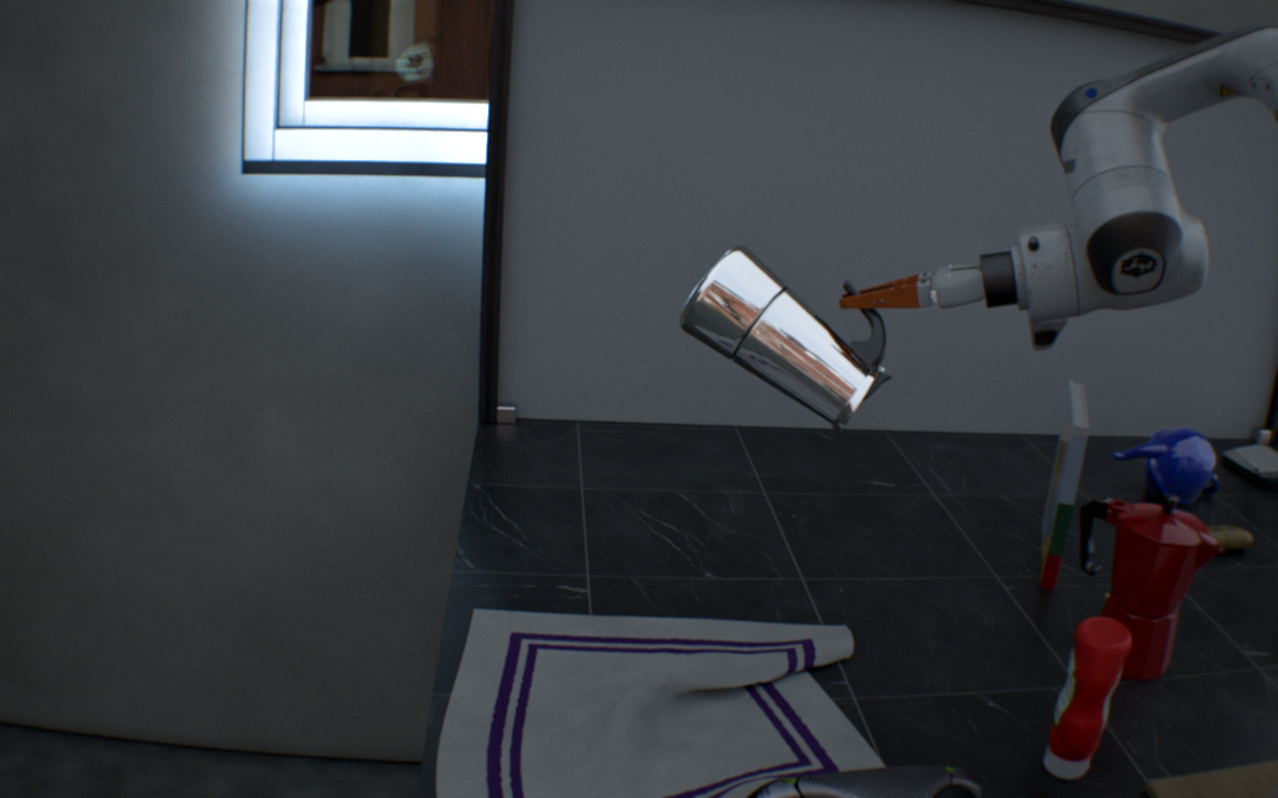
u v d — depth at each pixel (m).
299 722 2.038
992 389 1.837
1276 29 0.732
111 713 1.998
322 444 1.865
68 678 1.964
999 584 1.317
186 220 1.719
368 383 1.840
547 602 1.221
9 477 1.822
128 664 1.966
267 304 1.779
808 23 1.624
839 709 1.044
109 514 1.865
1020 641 1.182
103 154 1.667
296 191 1.726
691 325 1.013
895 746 0.987
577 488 1.533
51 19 1.583
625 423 1.797
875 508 1.528
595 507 1.476
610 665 1.102
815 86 1.656
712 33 1.619
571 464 1.615
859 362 0.993
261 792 1.947
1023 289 0.952
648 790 0.910
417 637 2.000
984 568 1.359
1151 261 0.844
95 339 1.763
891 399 1.828
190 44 1.629
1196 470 1.530
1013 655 1.152
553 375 1.769
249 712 2.022
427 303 1.808
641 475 1.593
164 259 1.735
